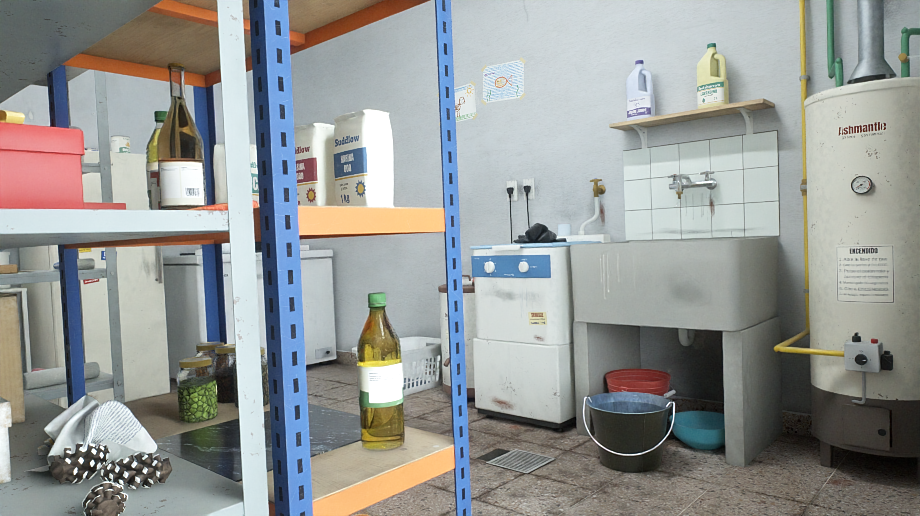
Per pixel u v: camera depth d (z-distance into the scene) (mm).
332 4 1253
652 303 2550
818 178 2266
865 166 2123
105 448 969
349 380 4170
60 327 3397
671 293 2495
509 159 3668
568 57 3376
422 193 4147
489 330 3079
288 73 884
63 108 1471
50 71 1323
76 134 757
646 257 2553
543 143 3509
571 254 2790
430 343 4173
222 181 1356
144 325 3721
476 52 3786
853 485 2171
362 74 4474
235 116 824
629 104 3030
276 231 868
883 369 2078
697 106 2941
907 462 2359
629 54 3148
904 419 2112
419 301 4220
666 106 3038
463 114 3879
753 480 2249
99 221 704
